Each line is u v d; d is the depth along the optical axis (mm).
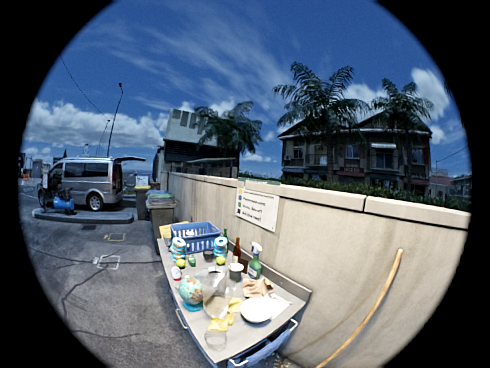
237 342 323
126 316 645
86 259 1058
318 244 592
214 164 13816
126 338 367
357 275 406
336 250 515
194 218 1966
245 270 848
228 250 1164
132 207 4474
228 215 1226
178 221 2896
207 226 1383
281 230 778
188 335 747
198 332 349
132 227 2867
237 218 1119
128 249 1923
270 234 842
